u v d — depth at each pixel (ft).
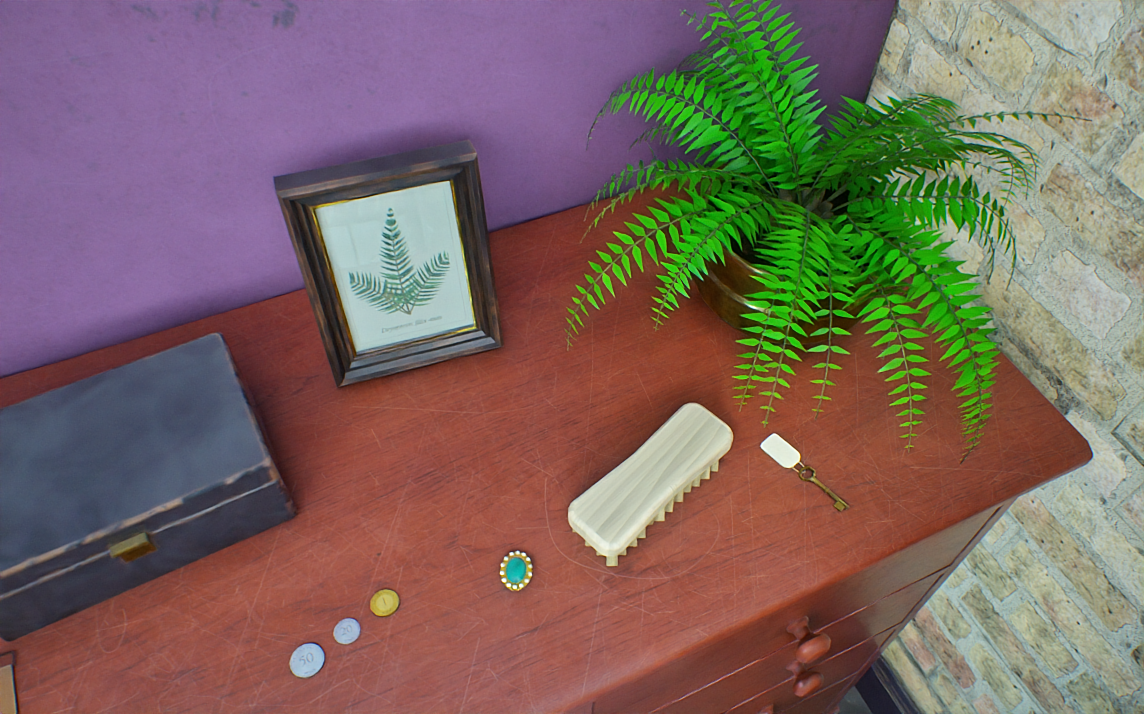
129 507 2.127
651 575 2.370
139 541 2.140
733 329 2.927
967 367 2.245
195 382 2.366
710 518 2.482
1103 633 3.367
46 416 2.285
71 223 2.475
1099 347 2.942
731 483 2.556
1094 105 2.667
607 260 2.454
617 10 2.750
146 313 2.824
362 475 2.539
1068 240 2.914
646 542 2.430
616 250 2.451
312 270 2.438
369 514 2.461
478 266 2.626
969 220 2.477
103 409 2.303
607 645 2.246
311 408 2.681
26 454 2.212
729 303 2.727
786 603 2.362
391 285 2.607
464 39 2.588
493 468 2.566
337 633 2.241
